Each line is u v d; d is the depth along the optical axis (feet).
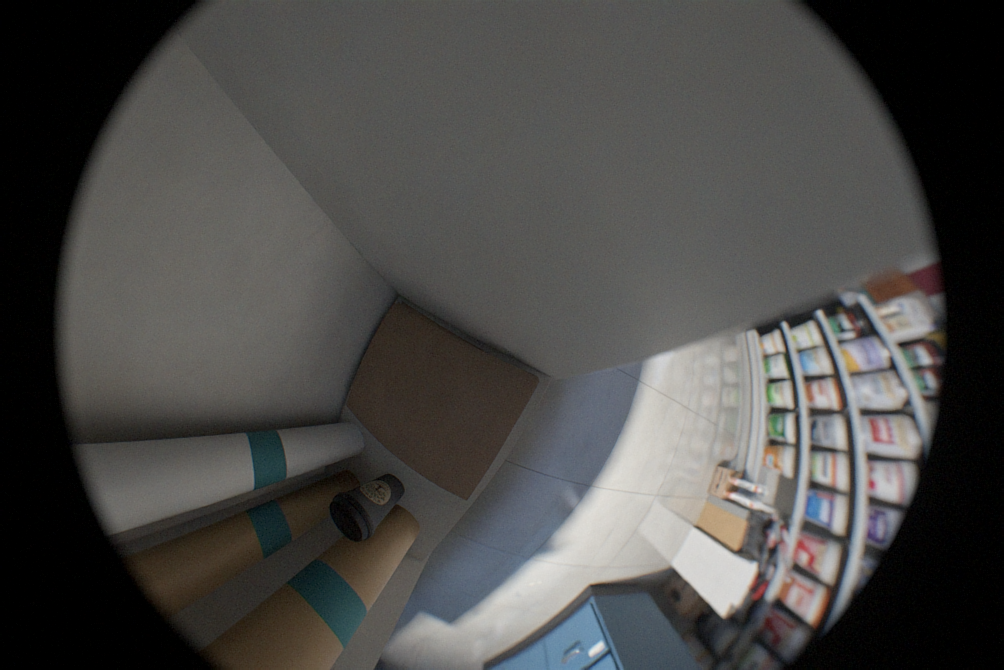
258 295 0.219
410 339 1.028
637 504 1.222
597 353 0.383
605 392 2.102
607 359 0.380
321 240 0.439
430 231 0.274
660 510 1.015
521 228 0.187
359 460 0.761
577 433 1.929
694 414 1.656
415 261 0.445
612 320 0.244
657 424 1.772
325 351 0.692
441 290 0.572
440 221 0.236
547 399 2.138
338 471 0.682
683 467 1.280
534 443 1.928
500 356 1.055
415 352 0.998
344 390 0.921
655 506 1.093
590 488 1.545
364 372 0.952
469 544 1.191
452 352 0.992
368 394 0.897
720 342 2.092
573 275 0.214
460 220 0.218
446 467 0.745
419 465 0.740
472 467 0.749
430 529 0.575
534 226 0.174
